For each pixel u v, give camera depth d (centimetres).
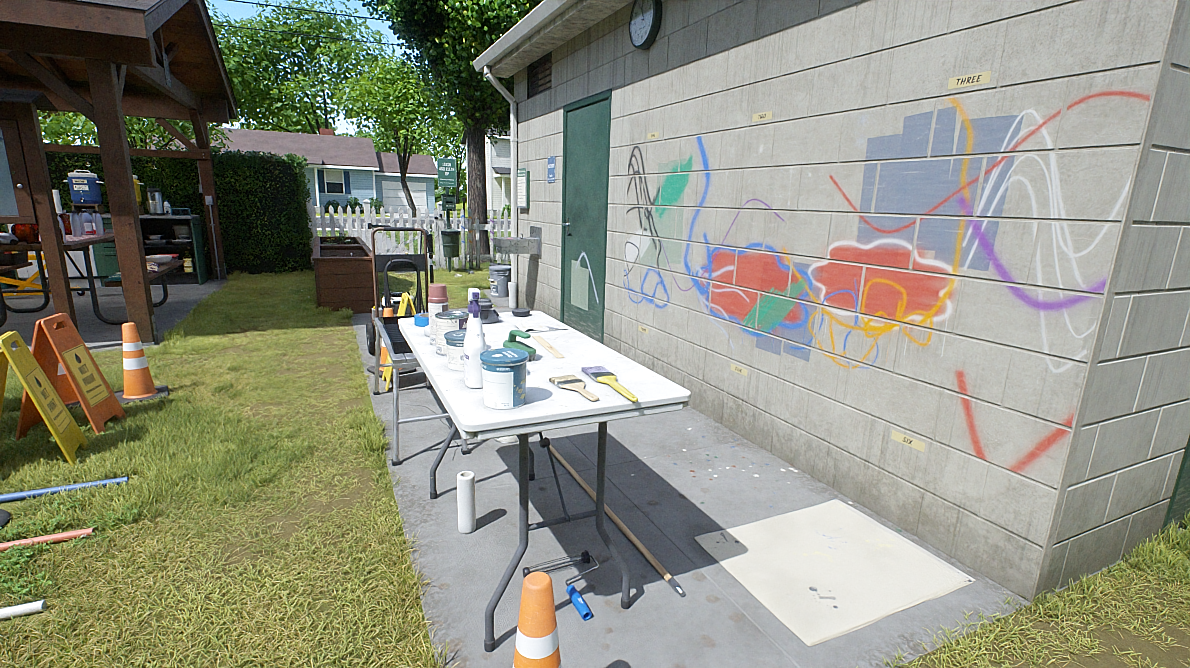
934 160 202.5
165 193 776.0
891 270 221.1
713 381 330.7
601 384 154.5
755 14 277.7
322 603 175.1
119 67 437.4
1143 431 192.1
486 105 1007.8
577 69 467.6
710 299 328.1
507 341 183.2
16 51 386.2
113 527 210.9
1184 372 195.5
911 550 209.6
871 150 225.2
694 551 206.0
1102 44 157.2
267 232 844.8
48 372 288.1
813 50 247.4
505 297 727.8
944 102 197.8
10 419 295.8
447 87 1004.7
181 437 284.3
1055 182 169.7
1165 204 163.9
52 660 151.0
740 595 183.4
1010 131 179.6
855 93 229.9
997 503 191.6
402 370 402.0
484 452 281.1
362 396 356.3
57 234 413.2
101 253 696.6
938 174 201.5
